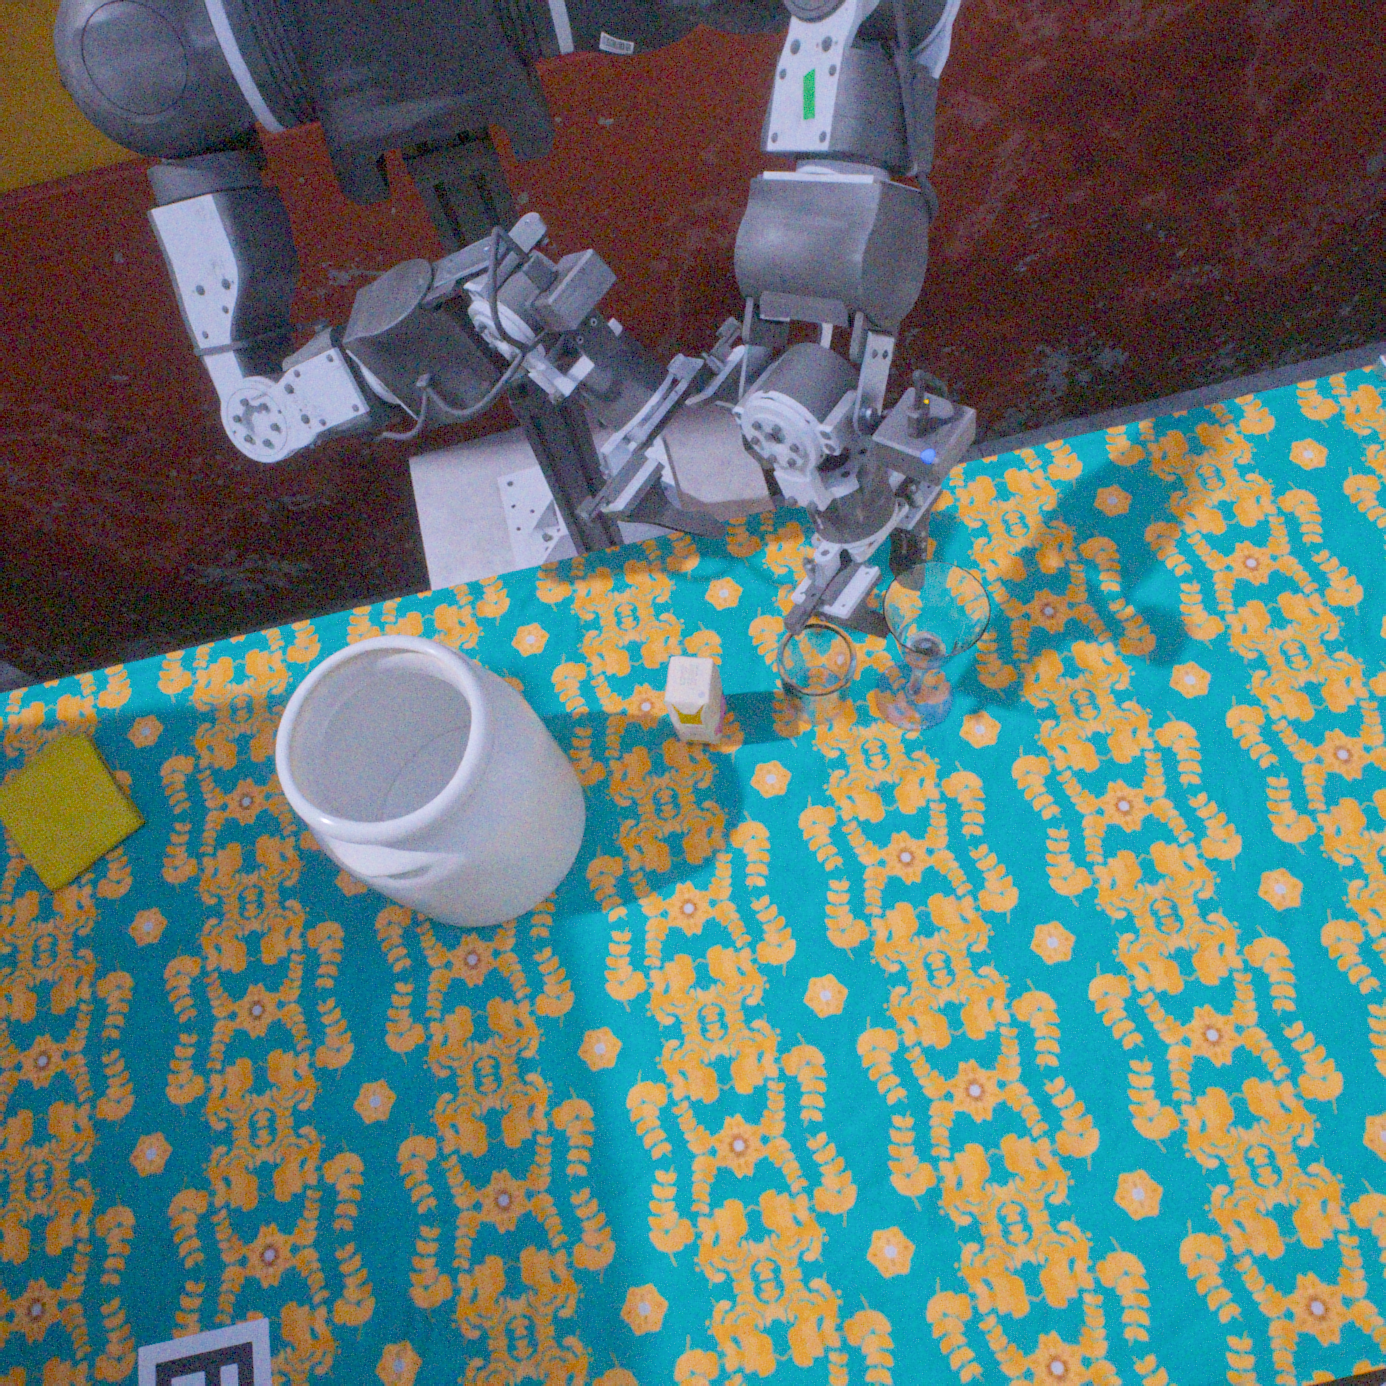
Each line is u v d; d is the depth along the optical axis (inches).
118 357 48.61
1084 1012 30.62
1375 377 37.39
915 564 29.12
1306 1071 29.51
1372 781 32.25
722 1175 29.96
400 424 57.38
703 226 49.48
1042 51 44.91
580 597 37.21
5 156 39.55
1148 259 59.10
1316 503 35.82
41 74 37.15
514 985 32.47
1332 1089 29.28
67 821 35.44
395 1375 28.92
